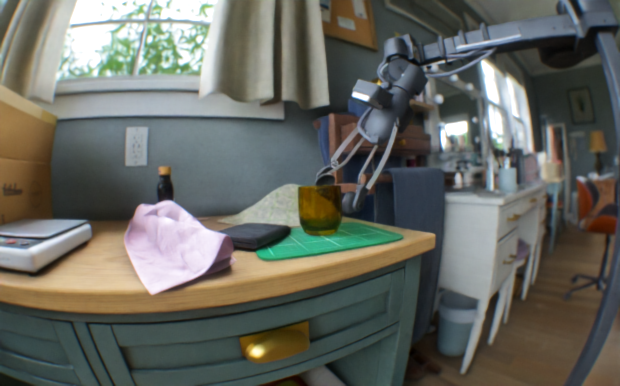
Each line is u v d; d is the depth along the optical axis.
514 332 0.819
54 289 0.141
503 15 1.819
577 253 1.378
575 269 1.137
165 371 0.205
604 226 0.659
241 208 0.761
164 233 0.300
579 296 0.806
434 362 0.781
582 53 0.236
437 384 0.669
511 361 0.633
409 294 0.390
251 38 0.703
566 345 0.523
